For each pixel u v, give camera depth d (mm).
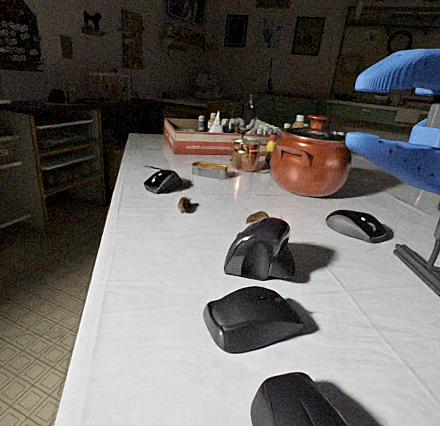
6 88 1822
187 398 274
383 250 566
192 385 286
